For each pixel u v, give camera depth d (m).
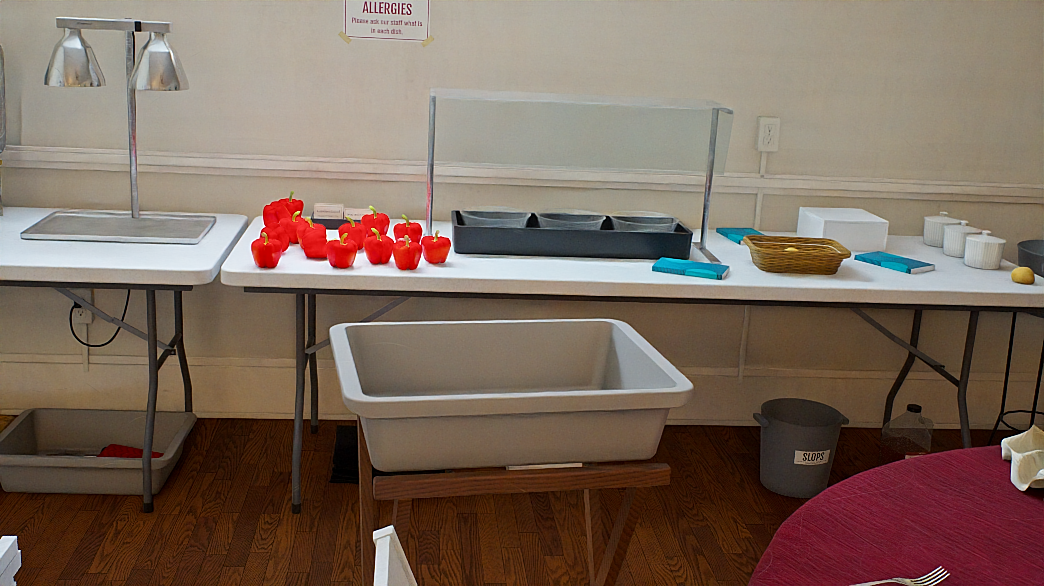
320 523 3.248
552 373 2.083
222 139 3.743
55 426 3.636
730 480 3.685
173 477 3.492
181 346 3.648
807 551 1.591
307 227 3.309
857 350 4.142
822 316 4.095
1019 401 4.240
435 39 3.720
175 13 3.627
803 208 3.823
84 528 3.147
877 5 3.819
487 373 2.055
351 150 3.790
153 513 3.255
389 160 3.797
